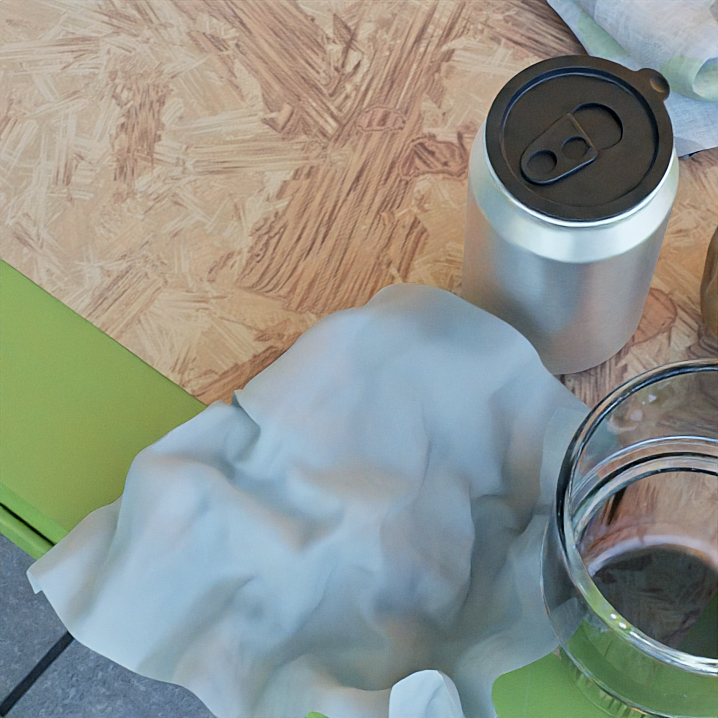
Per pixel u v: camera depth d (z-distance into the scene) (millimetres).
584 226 538
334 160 683
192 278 666
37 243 673
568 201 540
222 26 707
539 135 549
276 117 691
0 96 698
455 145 684
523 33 702
